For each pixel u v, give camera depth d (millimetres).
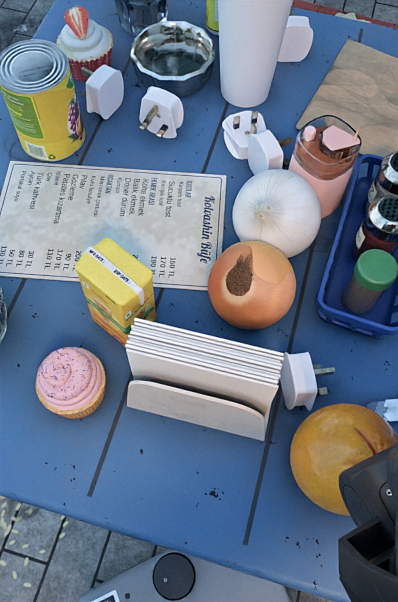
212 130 668
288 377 496
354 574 261
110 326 524
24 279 575
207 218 611
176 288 574
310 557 466
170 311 563
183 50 716
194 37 706
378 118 672
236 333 554
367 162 613
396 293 562
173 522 476
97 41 660
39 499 483
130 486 488
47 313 559
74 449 501
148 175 635
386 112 682
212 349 416
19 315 558
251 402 451
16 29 1804
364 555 288
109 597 958
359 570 256
